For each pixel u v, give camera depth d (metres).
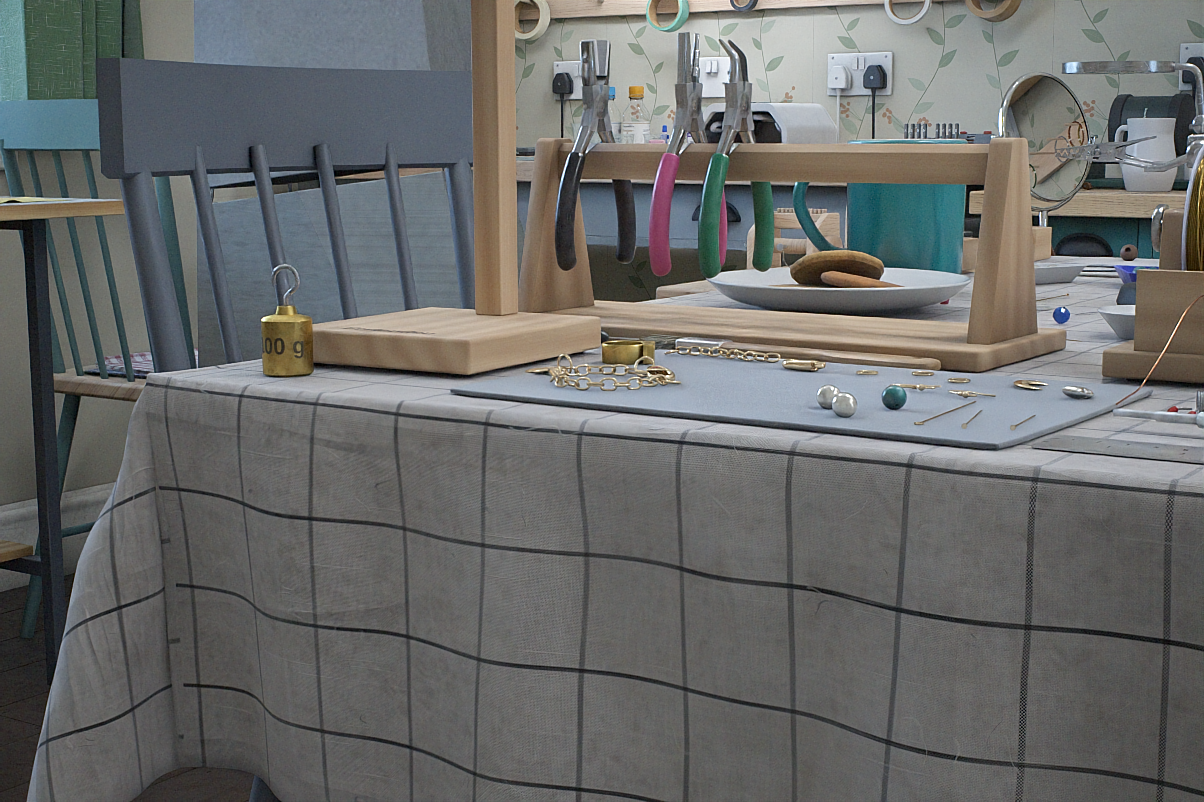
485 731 0.723
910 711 0.619
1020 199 0.859
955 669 0.609
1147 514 0.573
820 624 0.648
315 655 0.780
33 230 2.731
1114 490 0.579
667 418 0.700
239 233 2.684
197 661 0.845
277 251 1.374
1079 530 0.585
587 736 0.709
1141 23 3.419
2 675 2.908
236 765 0.848
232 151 1.355
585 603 0.704
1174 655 0.578
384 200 2.607
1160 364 0.778
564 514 0.701
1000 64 3.582
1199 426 0.650
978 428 0.658
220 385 0.800
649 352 0.837
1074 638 0.594
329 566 0.769
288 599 0.782
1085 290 1.237
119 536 0.819
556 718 0.711
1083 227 3.118
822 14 3.780
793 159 0.917
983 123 3.617
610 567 0.698
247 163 1.372
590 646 0.705
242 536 0.807
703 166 0.948
